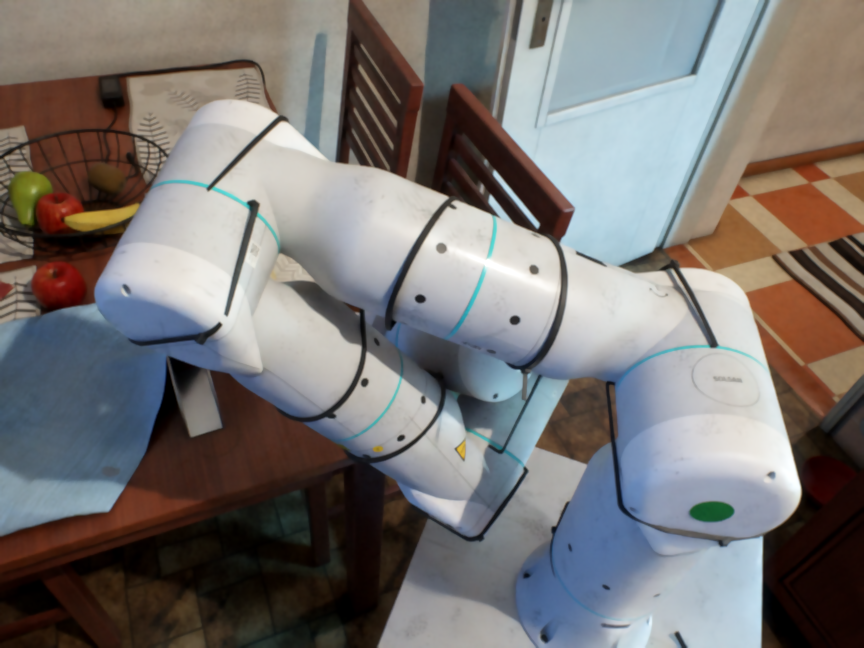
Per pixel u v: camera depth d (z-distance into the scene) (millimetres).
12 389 915
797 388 2051
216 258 430
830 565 1330
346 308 559
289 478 887
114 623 1379
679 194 2291
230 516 1613
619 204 2091
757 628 786
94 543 817
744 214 2659
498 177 1687
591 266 510
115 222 1074
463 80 1970
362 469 1037
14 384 925
